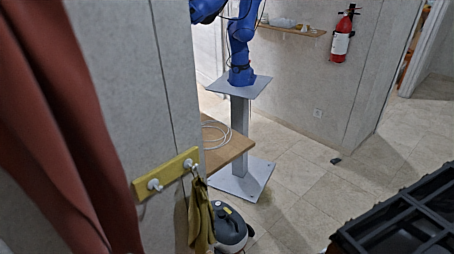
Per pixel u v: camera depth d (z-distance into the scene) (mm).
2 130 382
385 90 2176
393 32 1699
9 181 485
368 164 2183
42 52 356
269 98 2691
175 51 619
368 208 1824
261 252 1596
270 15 2266
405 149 2318
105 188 571
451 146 2323
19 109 350
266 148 2417
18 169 414
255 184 2038
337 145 2310
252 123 2771
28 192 436
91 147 465
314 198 1917
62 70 383
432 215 669
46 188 427
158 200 789
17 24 325
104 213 637
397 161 2197
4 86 334
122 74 552
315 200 1901
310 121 2423
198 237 899
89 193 583
